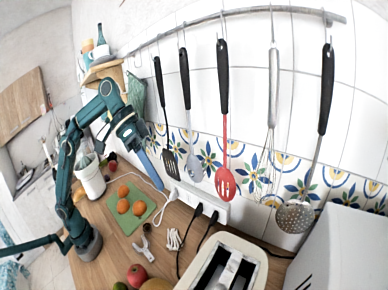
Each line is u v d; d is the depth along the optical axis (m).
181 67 0.293
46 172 1.068
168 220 0.542
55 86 1.338
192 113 0.407
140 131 0.299
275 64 0.174
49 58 1.129
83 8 0.770
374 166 0.093
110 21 0.535
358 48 0.077
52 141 1.421
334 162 0.183
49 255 0.914
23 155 0.948
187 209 0.578
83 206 0.618
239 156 0.352
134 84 0.432
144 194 0.668
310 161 0.226
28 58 0.785
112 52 0.616
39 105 1.009
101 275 0.337
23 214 0.694
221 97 0.260
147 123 0.586
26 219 0.729
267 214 0.352
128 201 0.621
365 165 0.117
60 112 1.488
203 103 0.369
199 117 0.395
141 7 0.381
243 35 0.237
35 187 0.913
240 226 0.445
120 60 0.531
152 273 0.367
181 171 0.549
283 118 0.246
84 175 0.573
